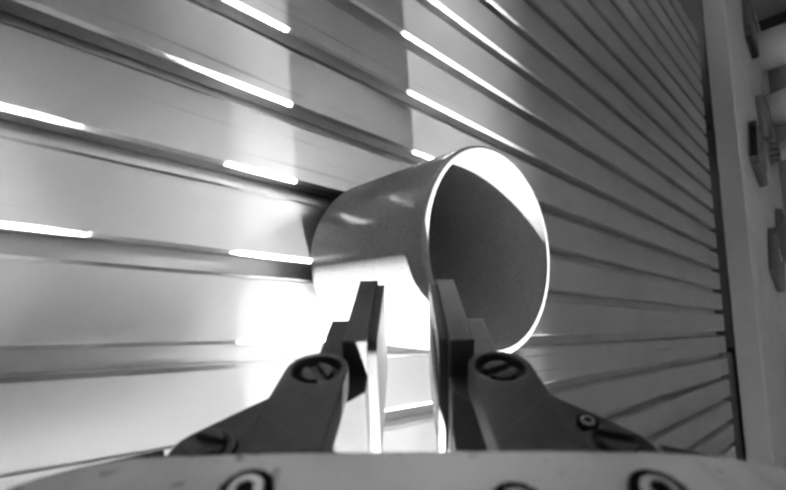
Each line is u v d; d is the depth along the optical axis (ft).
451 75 0.966
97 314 0.451
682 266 1.950
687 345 1.881
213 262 0.576
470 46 0.973
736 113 2.660
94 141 0.497
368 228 0.506
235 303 0.552
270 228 0.596
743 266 2.541
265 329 0.576
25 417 0.405
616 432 0.213
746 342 2.490
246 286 0.564
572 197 1.253
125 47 0.506
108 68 0.481
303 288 0.622
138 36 0.505
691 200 2.175
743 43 3.181
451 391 0.266
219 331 0.535
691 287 2.034
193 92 0.542
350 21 0.734
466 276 0.708
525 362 0.259
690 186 2.189
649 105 1.851
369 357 0.281
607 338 1.413
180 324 0.505
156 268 0.497
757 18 4.128
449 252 0.743
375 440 0.298
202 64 0.553
